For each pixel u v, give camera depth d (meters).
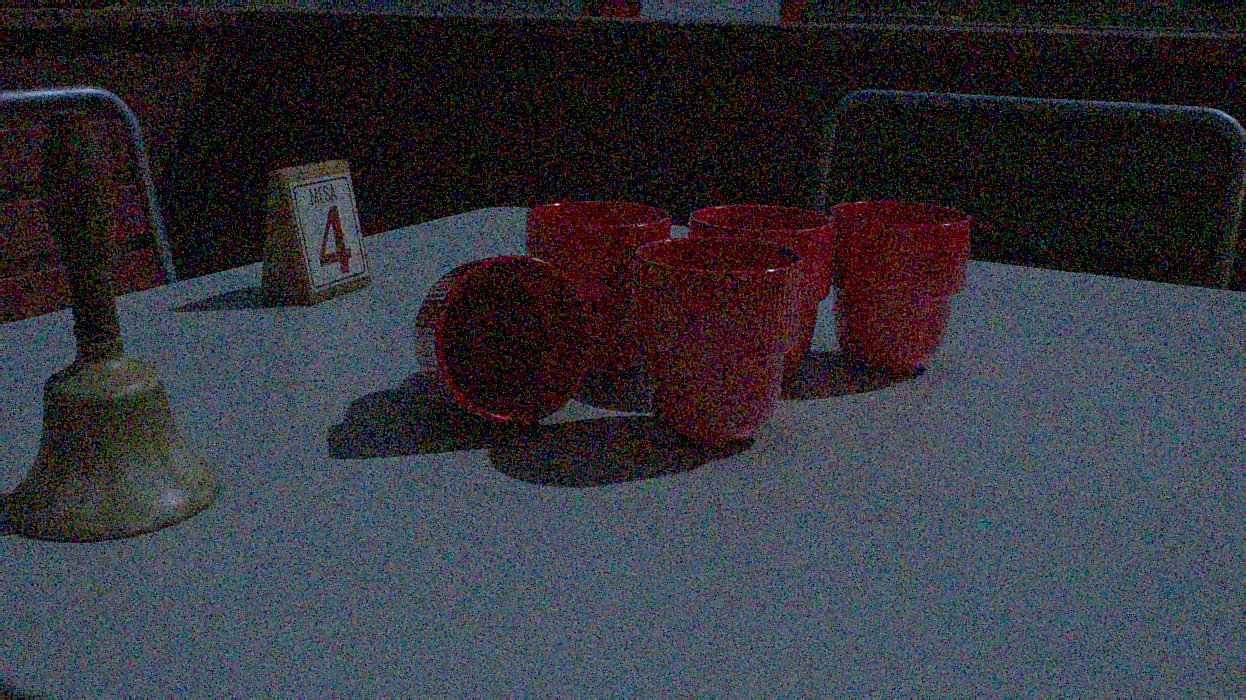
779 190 1.604
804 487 0.506
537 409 0.560
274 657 0.369
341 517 0.469
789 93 1.562
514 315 0.622
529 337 0.615
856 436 0.567
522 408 0.574
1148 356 0.706
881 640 0.385
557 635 0.384
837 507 0.486
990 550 0.450
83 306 0.450
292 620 0.391
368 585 0.415
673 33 1.607
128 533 0.448
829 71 1.526
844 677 0.363
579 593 0.412
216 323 0.741
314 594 0.408
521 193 1.834
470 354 0.623
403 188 1.959
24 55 1.729
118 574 0.419
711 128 1.635
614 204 0.671
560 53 1.733
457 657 0.371
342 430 0.562
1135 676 0.367
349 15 1.902
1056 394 0.633
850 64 1.509
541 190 1.813
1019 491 0.506
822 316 0.783
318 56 1.985
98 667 0.362
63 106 1.210
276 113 2.071
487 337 0.626
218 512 0.471
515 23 1.738
